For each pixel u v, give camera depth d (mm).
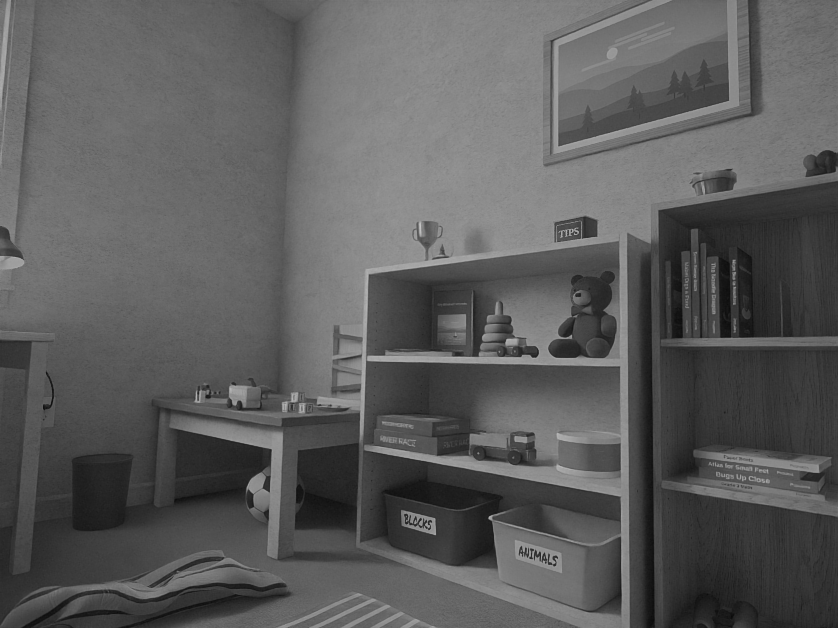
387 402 1952
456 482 2001
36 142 2092
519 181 1951
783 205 1272
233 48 2726
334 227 2629
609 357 1658
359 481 1856
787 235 1378
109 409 2247
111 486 1976
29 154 2074
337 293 2576
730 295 1240
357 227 2517
